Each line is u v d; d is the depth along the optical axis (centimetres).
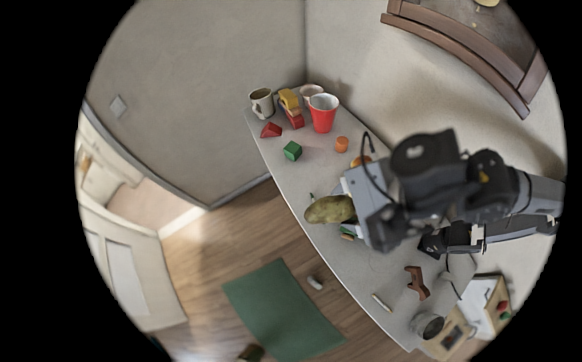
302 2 37.5
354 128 52.5
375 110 46.4
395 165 12.9
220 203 107.8
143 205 93.2
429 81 25.1
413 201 13.7
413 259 29.5
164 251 74.6
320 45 49.5
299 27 47.8
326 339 55.7
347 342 53.6
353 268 29.5
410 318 19.8
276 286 79.4
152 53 17.6
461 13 8.0
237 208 109.3
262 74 58.1
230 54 41.7
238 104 62.3
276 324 61.4
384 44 28.9
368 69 39.0
